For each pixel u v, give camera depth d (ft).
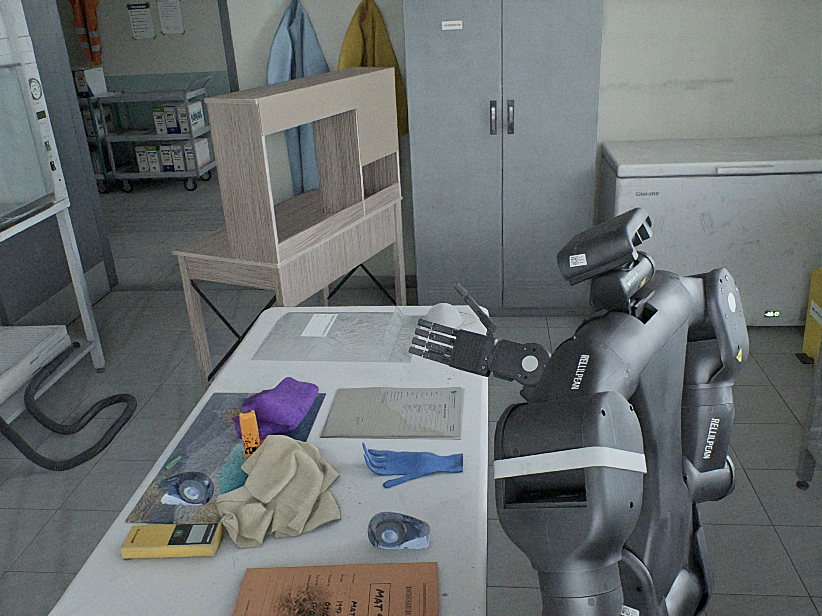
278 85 9.267
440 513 4.460
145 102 23.525
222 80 23.019
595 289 3.059
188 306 9.876
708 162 10.923
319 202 11.425
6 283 11.798
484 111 11.540
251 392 5.951
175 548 4.174
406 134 13.302
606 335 2.924
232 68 13.089
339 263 10.226
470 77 11.357
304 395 5.660
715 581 7.083
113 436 9.908
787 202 11.023
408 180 13.634
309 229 9.370
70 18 22.709
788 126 12.633
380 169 11.432
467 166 11.908
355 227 10.483
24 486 9.060
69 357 11.024
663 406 3.196
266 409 5.279
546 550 2.542
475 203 12.139
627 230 2.915
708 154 11.398
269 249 8.853
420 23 11.115
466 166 11.910
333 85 9.402
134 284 15.413
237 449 5.183
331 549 4.218
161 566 4.160
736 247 11.367
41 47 12.762
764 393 10.197
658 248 11.489
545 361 4.497
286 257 9.007
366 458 4.813
